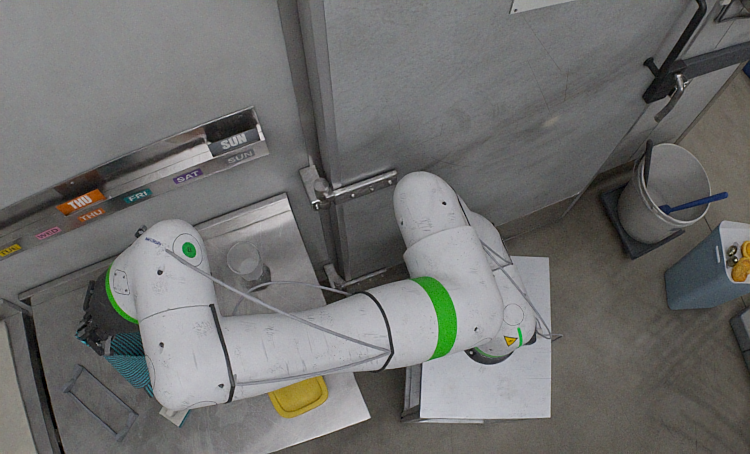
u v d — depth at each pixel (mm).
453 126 1175
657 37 1116
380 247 1743
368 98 958
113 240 1246
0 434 1196
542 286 1433
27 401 1251
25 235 999
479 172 1479
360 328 704
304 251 1384
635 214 2032
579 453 1989
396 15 778
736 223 1779
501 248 1221
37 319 1319
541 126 1350
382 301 736
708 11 1072
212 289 659
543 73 1098
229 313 1328
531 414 1308
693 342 2136
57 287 1292
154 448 1201
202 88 904
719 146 2509
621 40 1075
